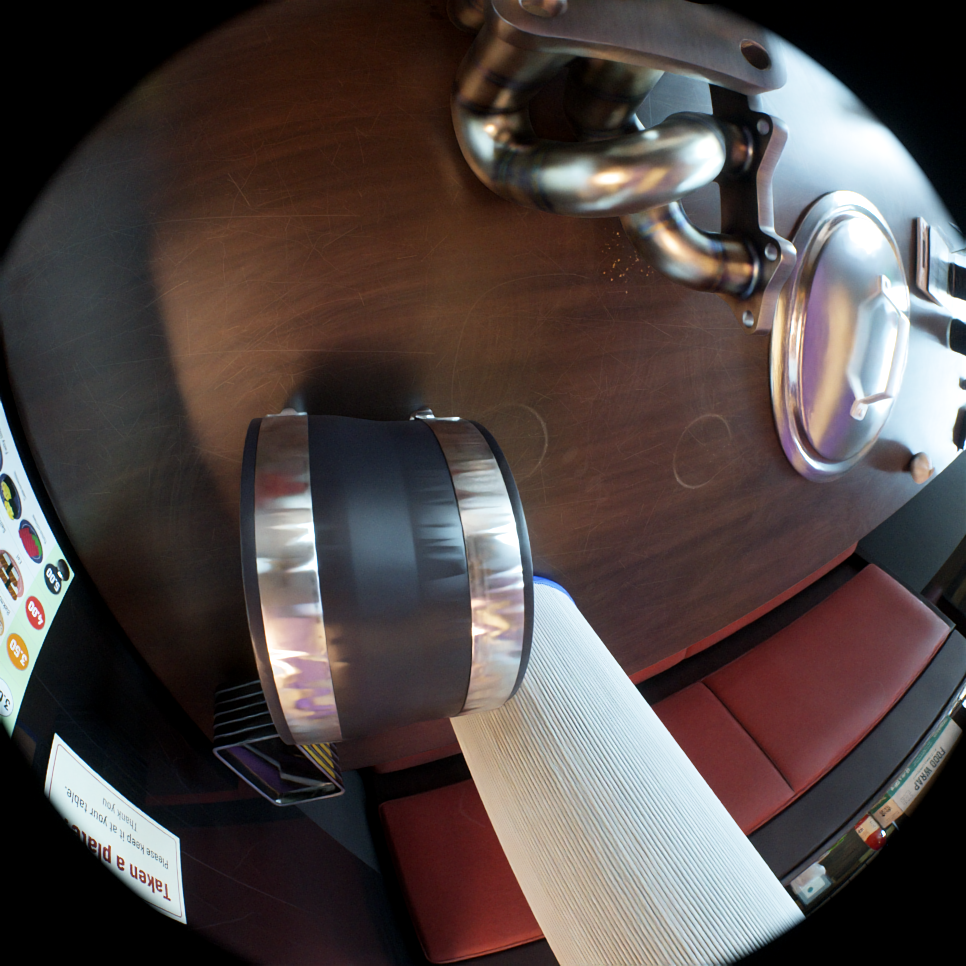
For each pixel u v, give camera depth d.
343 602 0.150
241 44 0.143
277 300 0.225
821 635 0.930
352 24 0.158
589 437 0.322
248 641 0.307
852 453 0.427
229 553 0.275
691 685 0.938
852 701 0.743
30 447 0.196
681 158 0.161
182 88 0.145
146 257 0.186
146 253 0.185
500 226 0.244
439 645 0.166
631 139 0.163
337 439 0.178
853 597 0.995
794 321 0.330
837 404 0.371
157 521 0.250
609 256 0.271
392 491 0.170
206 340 0.220
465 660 0.171
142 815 0.188
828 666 0.847
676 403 0.334
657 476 0.357
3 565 0.151
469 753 0.268
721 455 0.372
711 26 0.074
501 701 0.195
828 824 0.551
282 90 0.169
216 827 0.280
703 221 0.277
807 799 0.622
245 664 0.314
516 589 0.174
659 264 0.239
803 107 0.247
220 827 0.286
